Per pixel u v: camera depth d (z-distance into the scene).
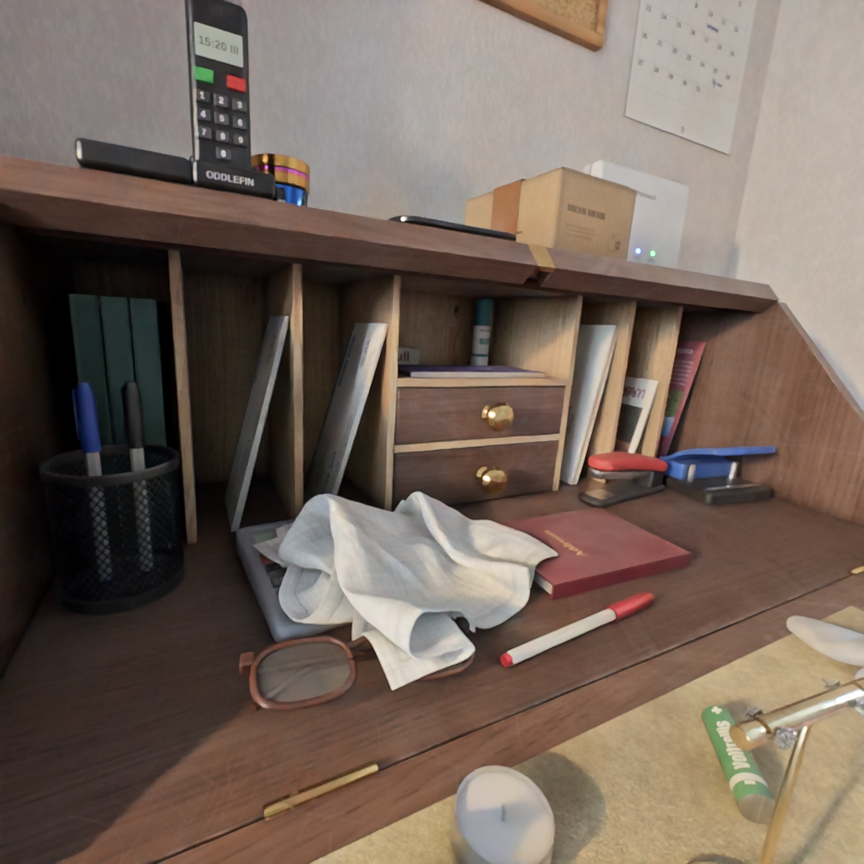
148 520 0.341
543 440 0.568
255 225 0.308
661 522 0.514
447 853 0.174
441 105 0.631
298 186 0.477
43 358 0.351
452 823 0.185
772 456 0.620
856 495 0.543
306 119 0.561
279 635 0.284
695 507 0.567
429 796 0.199
